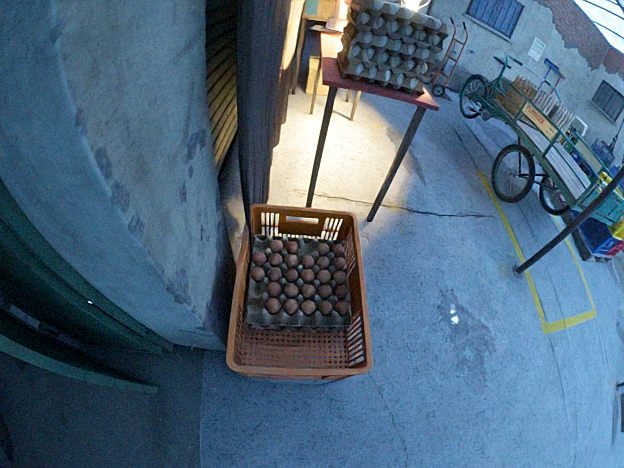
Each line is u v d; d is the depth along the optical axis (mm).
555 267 1550
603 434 685
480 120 2938
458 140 2306
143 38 170
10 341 149
